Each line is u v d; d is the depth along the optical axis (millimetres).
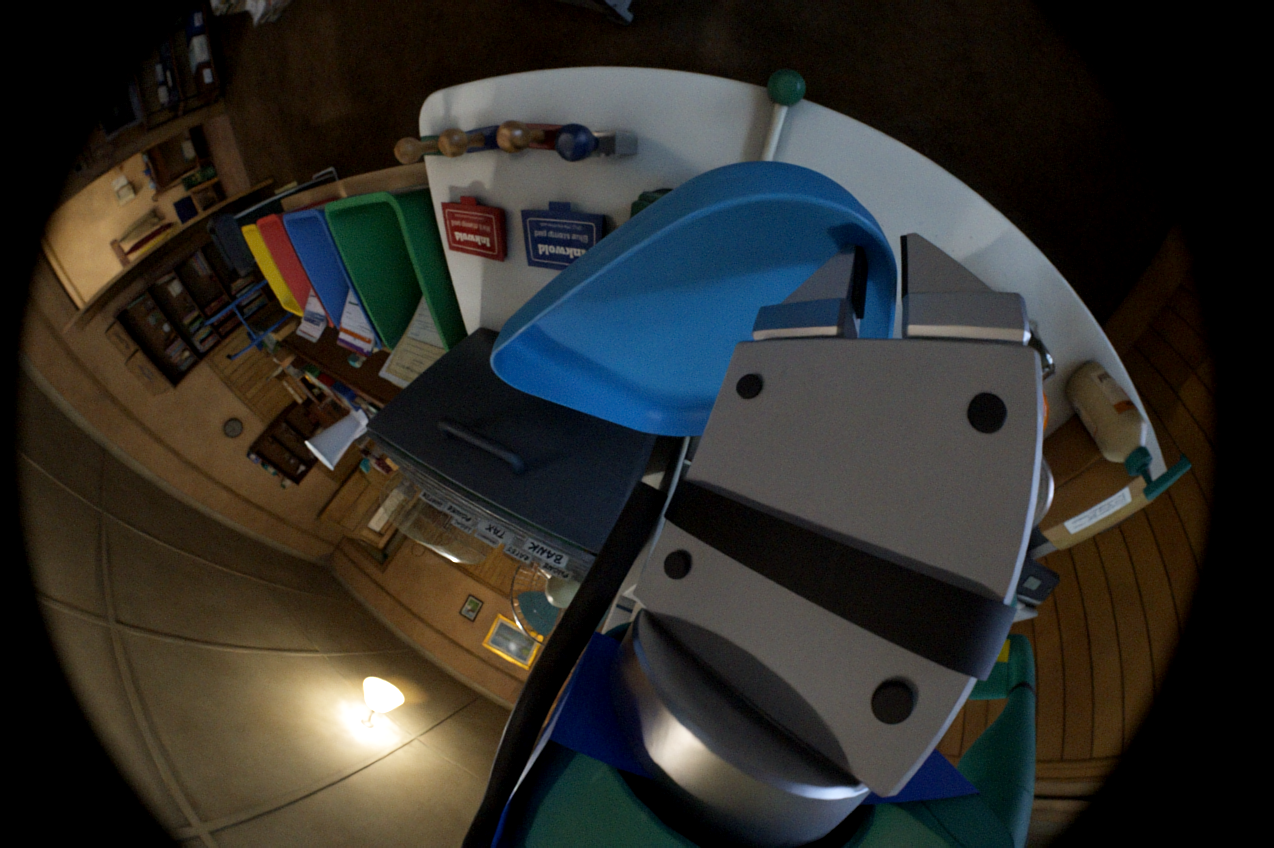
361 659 1918
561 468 321
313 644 1545
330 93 572
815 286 65
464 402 362
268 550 2245
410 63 510
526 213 278
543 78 168
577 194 258
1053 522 135
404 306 630
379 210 444
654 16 356
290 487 2697
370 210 426
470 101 194
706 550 54
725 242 76
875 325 85
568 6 359
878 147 126
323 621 2012
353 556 3631
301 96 550
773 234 69
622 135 172
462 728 1844
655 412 243
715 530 52
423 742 1341
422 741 1346
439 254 430
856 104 363
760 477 52
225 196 1274
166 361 916
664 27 377
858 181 154
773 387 56
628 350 153
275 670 930
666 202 55
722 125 167
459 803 908
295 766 449
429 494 428
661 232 52
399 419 330
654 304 112
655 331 132
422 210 354
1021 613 235
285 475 2492
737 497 54
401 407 342
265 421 2193
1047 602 288
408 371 609
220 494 1701
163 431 986
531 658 3255
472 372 398
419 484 435
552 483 308
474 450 320
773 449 52
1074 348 98
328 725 887
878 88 302
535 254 317
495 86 179
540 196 271
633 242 58
